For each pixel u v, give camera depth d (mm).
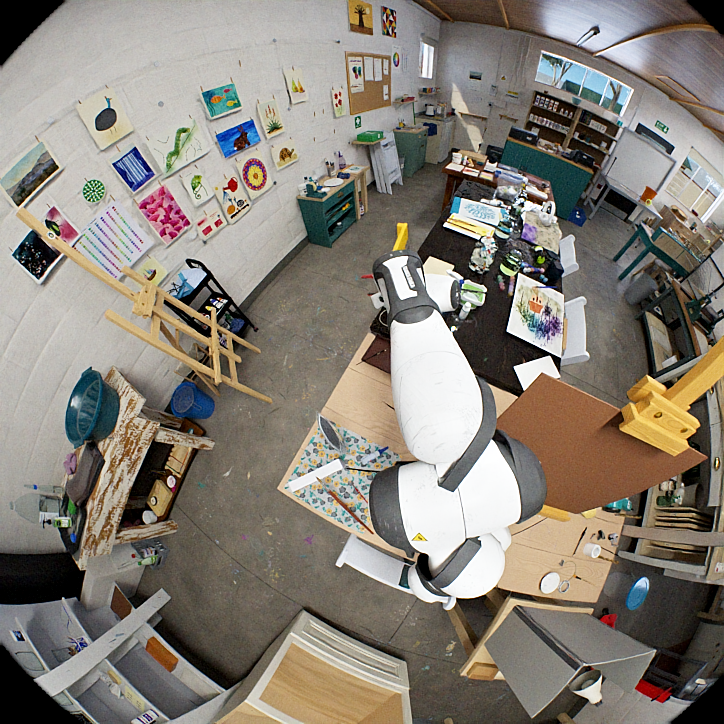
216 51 521
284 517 1277
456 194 1575
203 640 735
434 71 2516
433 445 205
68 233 490
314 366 1766
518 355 928
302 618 819
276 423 1572
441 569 198
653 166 1693
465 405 209
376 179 2815
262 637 834
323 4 616
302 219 2163
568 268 1250
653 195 1918
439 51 2165
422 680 670
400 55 1684
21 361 411
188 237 1200
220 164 1108
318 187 1941
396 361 298
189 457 1353
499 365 911
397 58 1687
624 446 264
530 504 183
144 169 696
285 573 1095
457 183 2357
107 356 943
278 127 1266
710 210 1415
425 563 268
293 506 1313
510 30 1300
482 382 266
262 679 341
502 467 205
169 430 1100
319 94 1355
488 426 202
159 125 619
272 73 909
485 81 2401
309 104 1357
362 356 959
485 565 182
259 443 1505
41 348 522
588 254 2412
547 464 381
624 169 2134
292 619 931
